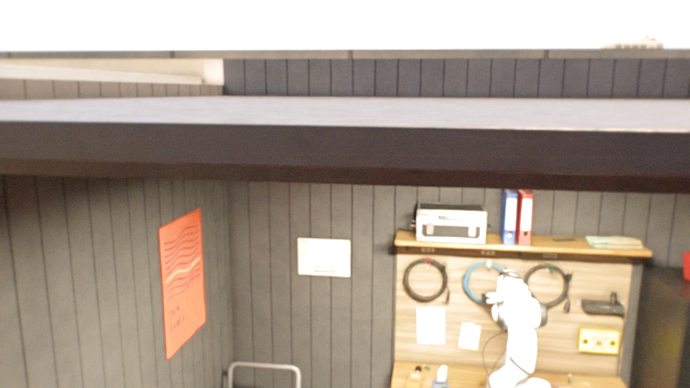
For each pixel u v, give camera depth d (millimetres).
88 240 1848
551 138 473
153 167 809
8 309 1503
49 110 785
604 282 2911
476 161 486
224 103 1283
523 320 2195
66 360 1755
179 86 2476
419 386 2870
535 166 480
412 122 543
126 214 2076
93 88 1847
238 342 3303
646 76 2702
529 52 2755
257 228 3144
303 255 3127
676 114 801
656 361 2672
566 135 471
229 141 515
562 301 2962
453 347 3101
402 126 490
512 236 2719
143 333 2233
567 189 732
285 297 3202
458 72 2822
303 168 778
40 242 1619
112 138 531
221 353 3109
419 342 3123
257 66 2962
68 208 1740
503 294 2367
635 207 2829
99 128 530
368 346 3189
